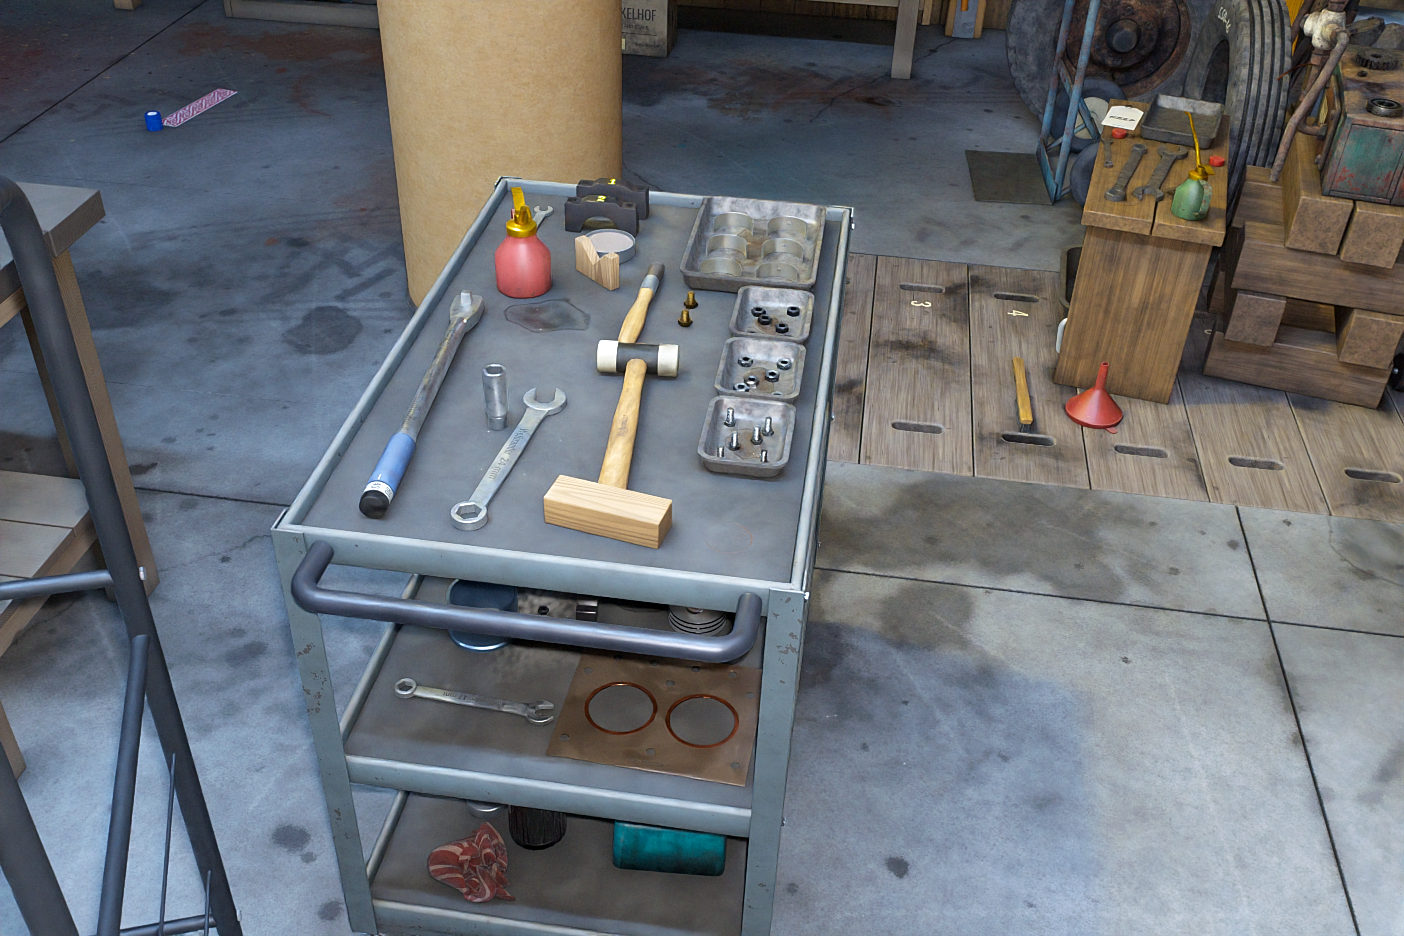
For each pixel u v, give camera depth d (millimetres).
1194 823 2184
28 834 926
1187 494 2907
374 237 3765
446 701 1706
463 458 1538
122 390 3109
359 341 3314
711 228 2021
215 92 4597
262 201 3928
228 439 2965
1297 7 4970
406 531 1429
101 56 4844
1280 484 2947
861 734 2319
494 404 1559
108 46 4928
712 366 1714
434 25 2891
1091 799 2218
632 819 1593
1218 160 3161
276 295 3486
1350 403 3212
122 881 1191
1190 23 4185
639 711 1707
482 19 2861
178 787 1578
